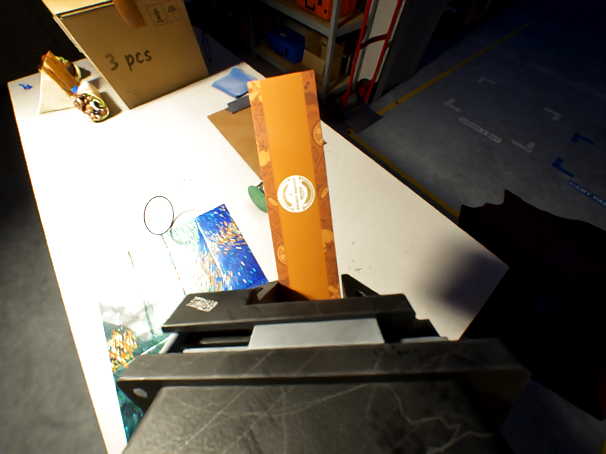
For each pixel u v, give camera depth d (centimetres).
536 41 270.2
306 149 10.3
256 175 49.7
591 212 142.4
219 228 42.9
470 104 198.1
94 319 34.5
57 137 54.5
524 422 89.1
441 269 39.8
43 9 160.8
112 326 34.0
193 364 5.2
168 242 41.2
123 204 45.1
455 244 42.3
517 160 164.3
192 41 59.3
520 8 327.5
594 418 89.9
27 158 50.9
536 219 138.3
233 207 45.4
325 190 10.6
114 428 28.2
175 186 47.7
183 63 61.6
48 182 47.5
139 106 61.2
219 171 50.0
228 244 41.3
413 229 43.8
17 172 148.2
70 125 56.8
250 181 48.8
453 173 156.1
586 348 102.7
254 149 53.3
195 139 55.0
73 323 34.1
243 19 215.3
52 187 46.9
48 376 93.2
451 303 36.9
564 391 94.3
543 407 91.6
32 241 123.6
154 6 49.3
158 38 53.8
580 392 94.2
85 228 42.3
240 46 241.9
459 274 39.4
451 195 146.4
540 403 92.3
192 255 40.0
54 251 39.8
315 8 145.6
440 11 168.0
